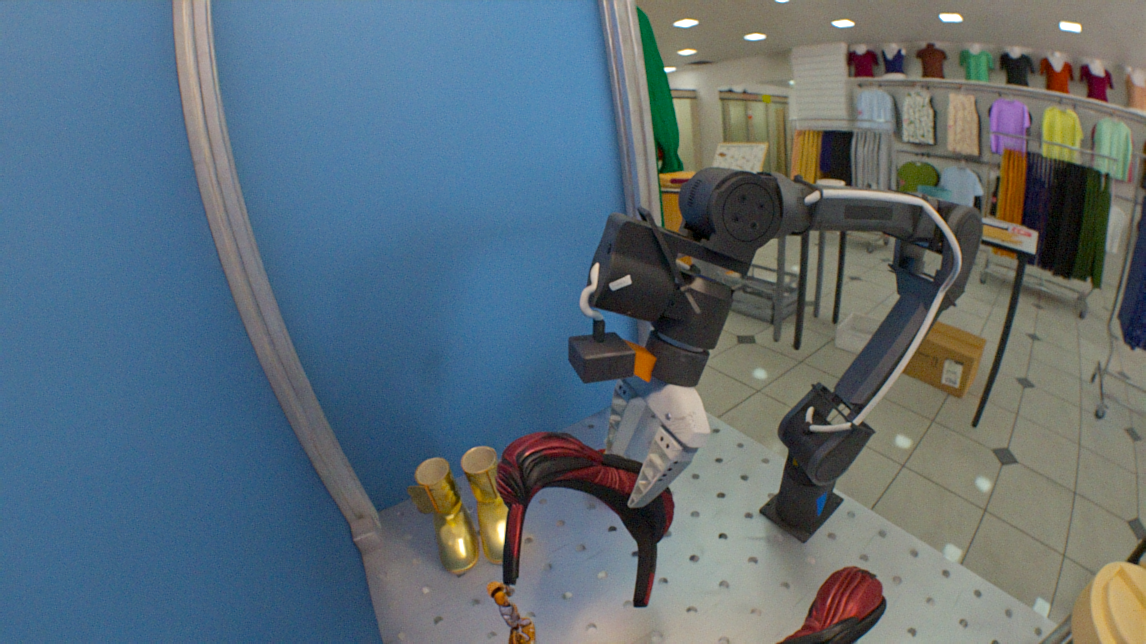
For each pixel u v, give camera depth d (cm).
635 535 39.0
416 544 53.9
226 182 33.4
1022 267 102.8
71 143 10.2
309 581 29.7
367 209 46.3
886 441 147.8
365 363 52.4
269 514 28.4
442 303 55.5
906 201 28.4
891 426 154.6
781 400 187.5
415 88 43.9
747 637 36.0
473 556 50.1
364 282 49.1
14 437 5.7
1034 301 223.3
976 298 245.2
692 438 30.5
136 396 15.2
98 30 10.4
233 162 35.1
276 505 30.8
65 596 5.6
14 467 5.3
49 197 8.8
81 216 11.8
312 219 43.1
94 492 9.5
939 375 165.5
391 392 55.6
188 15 23.9
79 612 5.9
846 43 409.0
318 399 50.2
